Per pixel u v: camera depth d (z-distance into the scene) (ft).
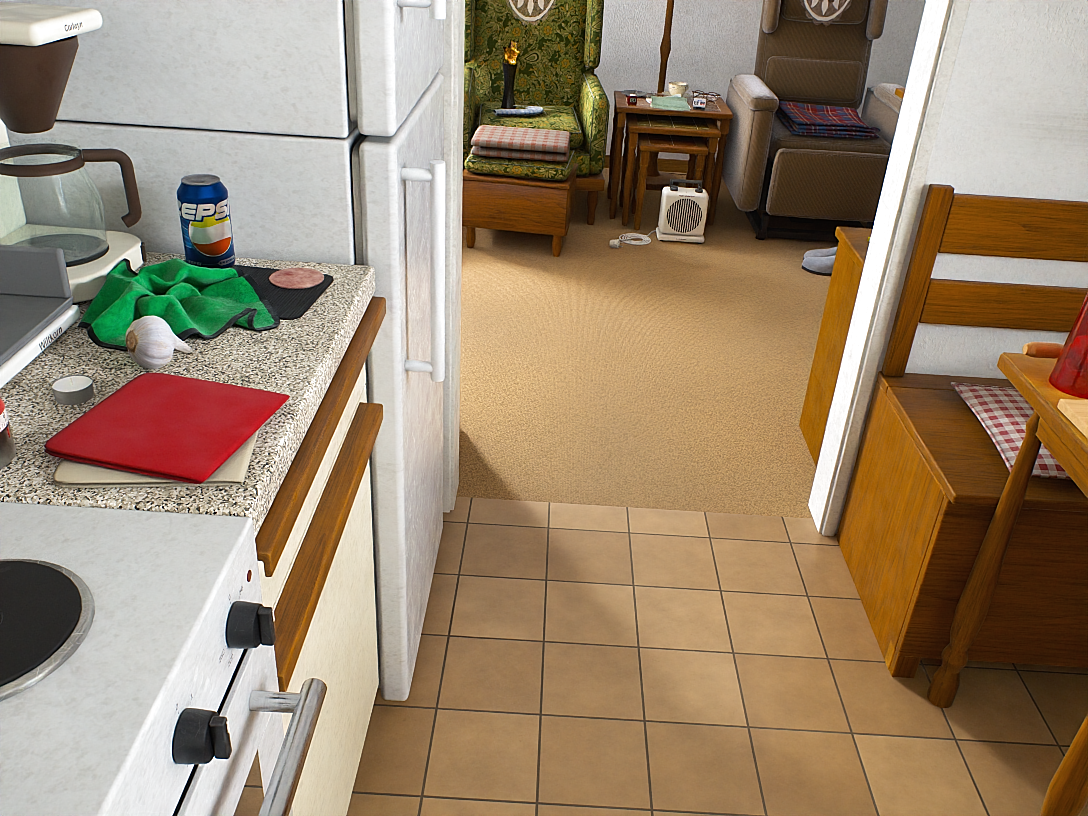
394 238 4.362
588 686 6.208
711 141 13.845
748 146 13.421
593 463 8.576
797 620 6.888
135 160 4.205
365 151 4.162
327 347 3.611
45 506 2.647
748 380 10.200
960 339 6.961
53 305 3.519
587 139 13.860
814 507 7.996
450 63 6.053
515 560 7.301
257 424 2.999
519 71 15.216
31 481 2.746
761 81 14.120
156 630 2.252
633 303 11.872
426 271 5.436
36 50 3.440
